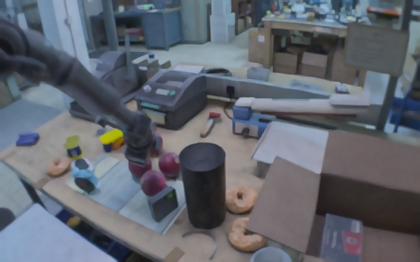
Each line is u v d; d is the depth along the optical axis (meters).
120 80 1.237
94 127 1.087
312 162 0.703
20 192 1.968
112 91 0.385
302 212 0.465
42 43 0.263
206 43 5.765
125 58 1.239
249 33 4.196
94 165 0.859
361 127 0.960
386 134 0.905
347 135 0.578
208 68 1.866
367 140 0.557
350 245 0.472
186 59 4.787
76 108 1.154
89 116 1.114
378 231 0.552
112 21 1.347
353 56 0.855
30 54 0.252
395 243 0.512
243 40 5.855
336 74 3.512
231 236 0.573
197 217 0.596
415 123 1.029
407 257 0.473
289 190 0.506
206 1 5.419
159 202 0.624
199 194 0.550
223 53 4.989
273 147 0.776
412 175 0.486
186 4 5.335
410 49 4.725
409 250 0.487
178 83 1.106
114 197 0.728
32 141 0.984
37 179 0.805
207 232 0.612
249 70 1.623
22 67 0.253
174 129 1.033
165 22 5.034
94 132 1.051
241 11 6.568
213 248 0.576
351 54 0.856
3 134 2.865
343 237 0.491
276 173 0.539
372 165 0.527
